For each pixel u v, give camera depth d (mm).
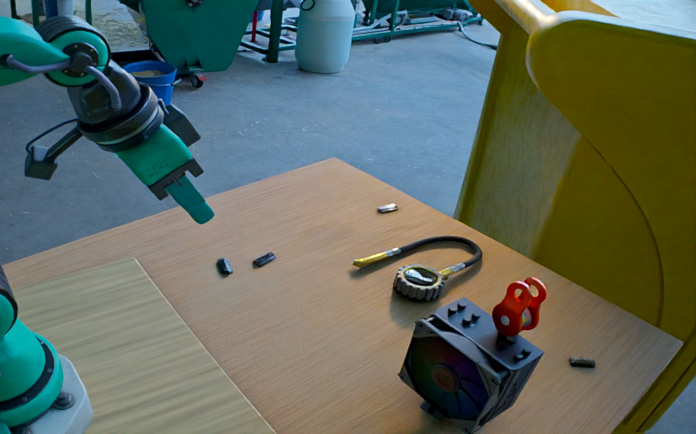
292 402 711
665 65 911
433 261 997
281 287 900
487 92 1755
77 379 632
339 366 772
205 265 926
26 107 3266
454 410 669
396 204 1146
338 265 962
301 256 973
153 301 823
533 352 630
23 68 379
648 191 1084
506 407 680
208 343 782
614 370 803
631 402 750
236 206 1083
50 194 2498
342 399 723
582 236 1179
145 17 3377
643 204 1103
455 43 5351
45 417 579
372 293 909
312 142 3190
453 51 5095
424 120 3621
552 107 1259
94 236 958
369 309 877
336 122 3454
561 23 895
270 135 3215
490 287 950
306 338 811
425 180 2948
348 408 711
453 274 971
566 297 944
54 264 884
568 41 899
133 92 462
